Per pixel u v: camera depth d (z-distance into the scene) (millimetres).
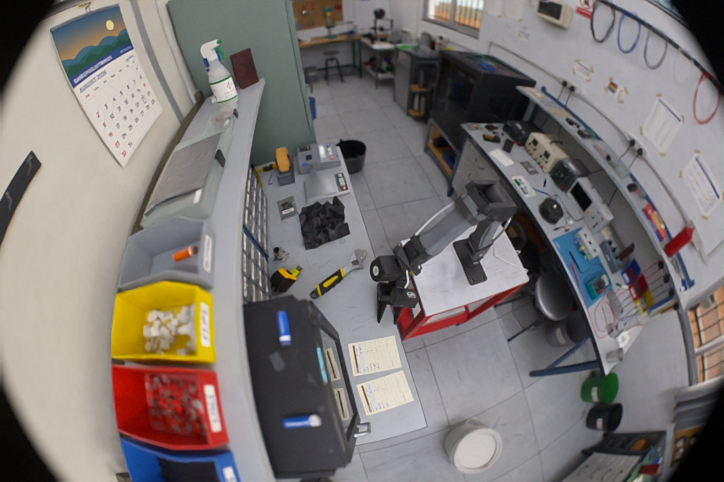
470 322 1501
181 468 144
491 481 841
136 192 411
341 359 633
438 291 784
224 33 572
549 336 1317
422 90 2409
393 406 586
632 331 623
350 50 3640
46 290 118
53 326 115
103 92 230
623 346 605
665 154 446
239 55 609
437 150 2269
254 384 280
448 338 1456
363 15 3029
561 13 622
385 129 2709
